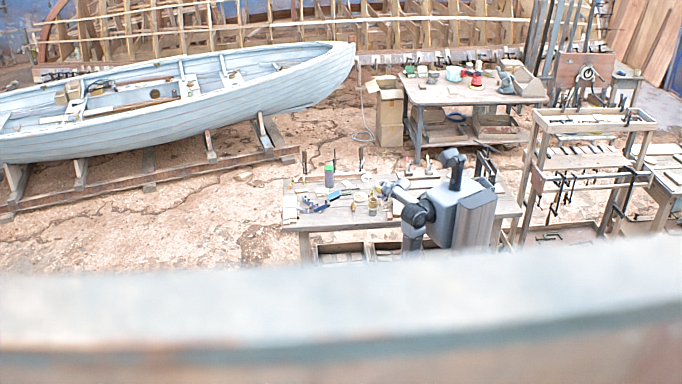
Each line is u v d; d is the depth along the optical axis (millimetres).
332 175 3396
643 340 493
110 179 5158
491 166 3210
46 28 6856
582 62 4949
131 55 6748
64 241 4287
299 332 443
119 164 5447
